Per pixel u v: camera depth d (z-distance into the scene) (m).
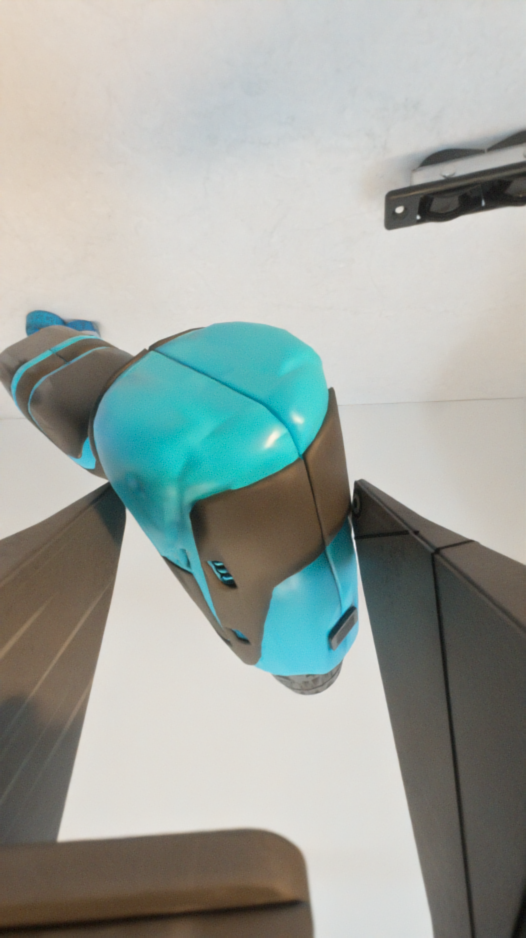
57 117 0.244
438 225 0.326
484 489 0.636
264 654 0.122
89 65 0.219
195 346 0.083
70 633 0.072
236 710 0.579
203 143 0.260
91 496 0.086
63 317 0.439
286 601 0.093
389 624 0.082
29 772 0.060
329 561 0.094
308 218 0.317
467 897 0.057
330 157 0.270
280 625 0.103
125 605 0.630
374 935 0.499
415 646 0.071
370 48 0.213
